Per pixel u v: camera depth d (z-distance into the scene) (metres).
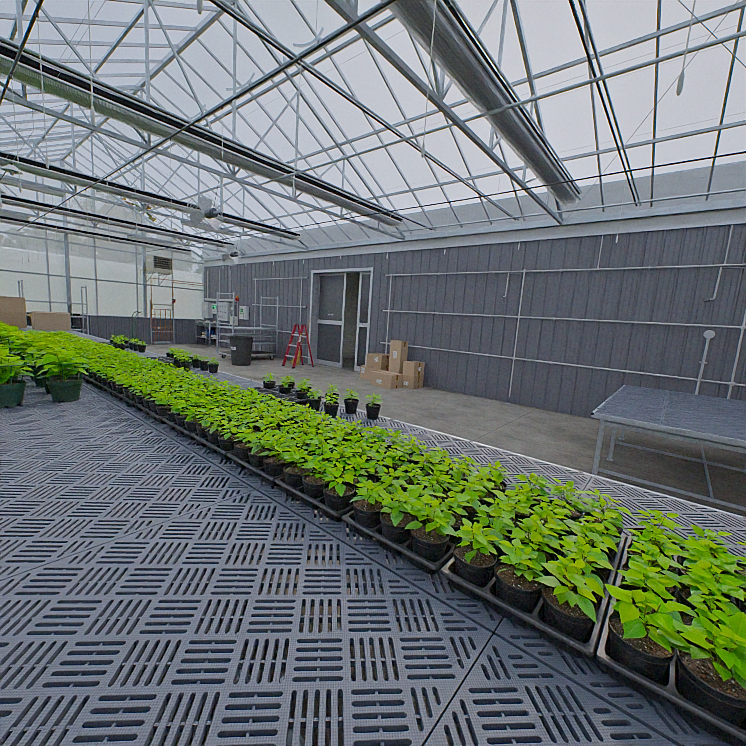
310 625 1.767
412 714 0.674
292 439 1.656
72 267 11.651
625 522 1.412
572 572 0.897
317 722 0.657
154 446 1.862
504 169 4.308
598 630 0.826
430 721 0.664
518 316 6.956
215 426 1.819
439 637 0.843
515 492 1.275
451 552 1.072
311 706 0.676
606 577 1.043
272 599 0.922
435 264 8.126
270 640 0.806
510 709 0.694
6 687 0.676
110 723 0.634
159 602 0.897
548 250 6.647
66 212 8.721
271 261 11.907
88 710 0.646
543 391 6.863
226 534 1.174
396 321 8.906
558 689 0.747
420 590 0.985
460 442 2.236
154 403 2.336
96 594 0.913
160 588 0.934
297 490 1.387
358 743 0.628
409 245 8.526
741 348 5.152
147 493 1.398
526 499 1.254
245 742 0.614
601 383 6.259
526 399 7.071
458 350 7.892
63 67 3.113
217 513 1.291
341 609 0.904
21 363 2.428
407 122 5.711
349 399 2.801
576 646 0.784
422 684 0.731
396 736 0.637
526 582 0.910
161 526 1.204
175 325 14.234
